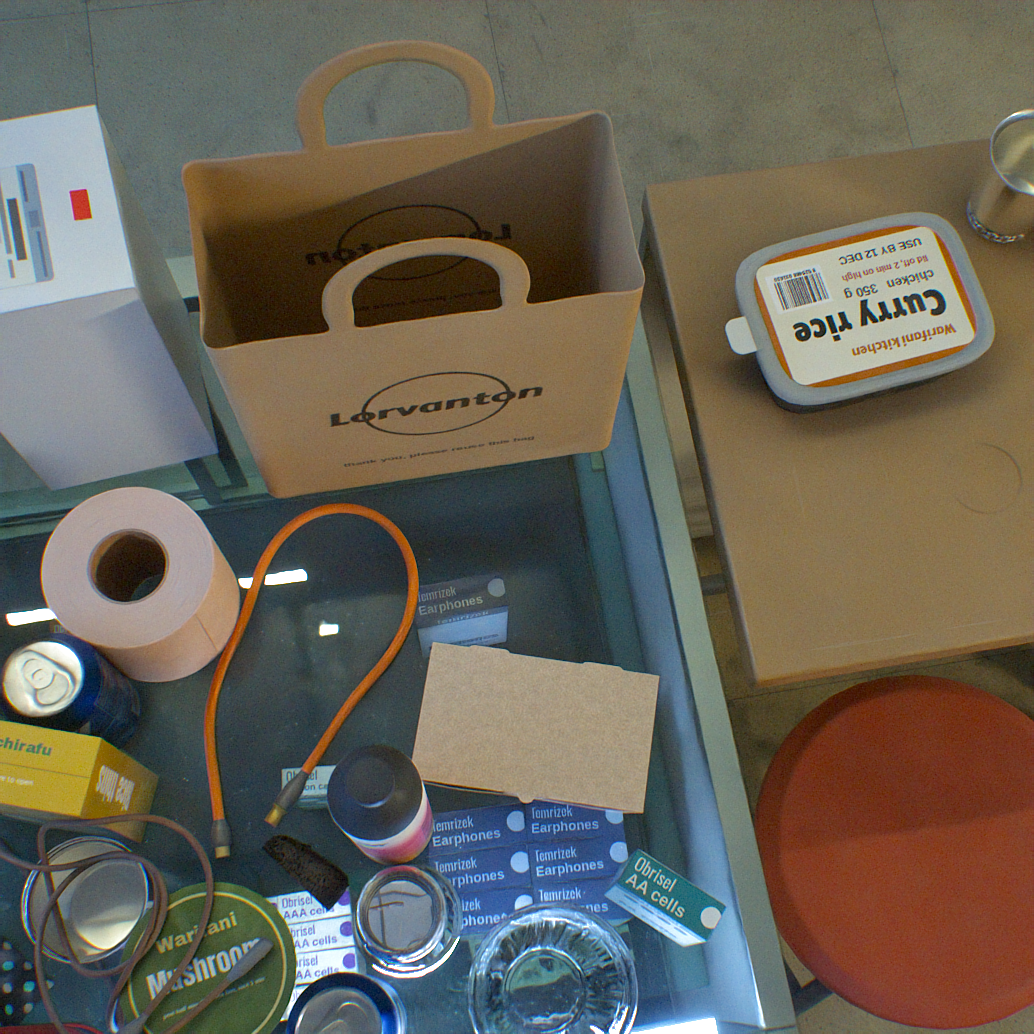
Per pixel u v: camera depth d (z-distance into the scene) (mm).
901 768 1261
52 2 2198
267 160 828
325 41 2199
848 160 1128
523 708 924
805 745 1265
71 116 819
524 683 929
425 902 869
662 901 842
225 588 937
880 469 1048
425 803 828
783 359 1020
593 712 925
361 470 996
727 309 1083
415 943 861
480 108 816
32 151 810
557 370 893
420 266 976
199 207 858
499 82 2190
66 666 857
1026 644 1947
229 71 2175
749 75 2214
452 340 826
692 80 2207
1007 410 1067
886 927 1218
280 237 909
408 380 867
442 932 865
